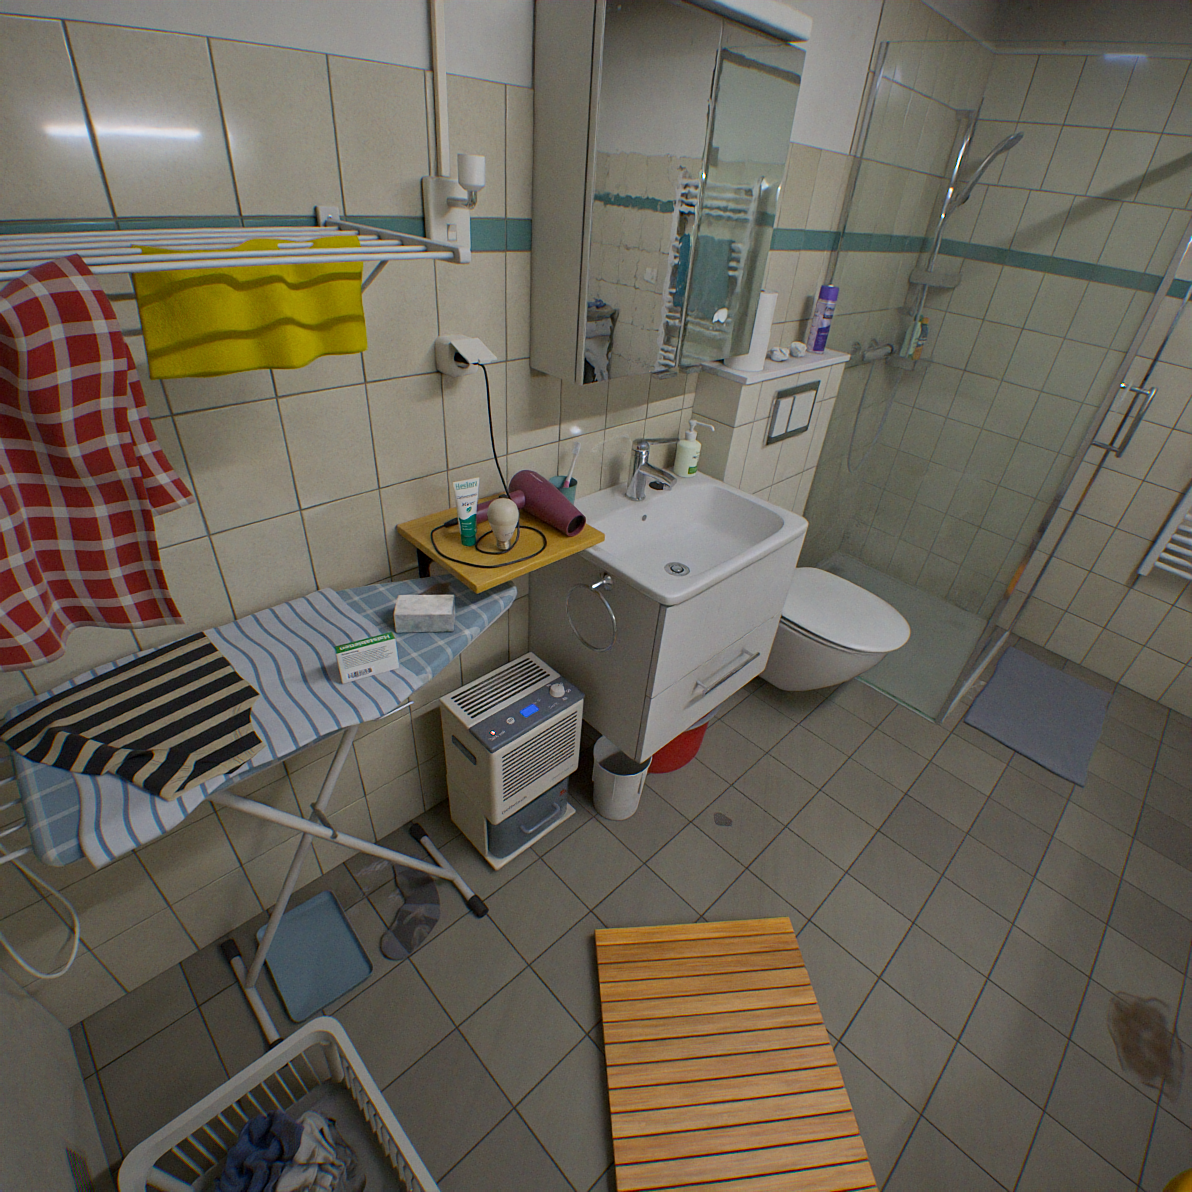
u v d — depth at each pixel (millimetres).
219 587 1053
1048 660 2598
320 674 979
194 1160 1085
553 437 1444
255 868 1406
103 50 659
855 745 2111
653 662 1367
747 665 1767
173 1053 1223
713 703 1716
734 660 1676
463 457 1291
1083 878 1730
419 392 1151
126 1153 1079
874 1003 1421
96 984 1235
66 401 508
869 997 1431
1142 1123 1226
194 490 956
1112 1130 1216
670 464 1823
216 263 551
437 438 1225
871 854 1759
